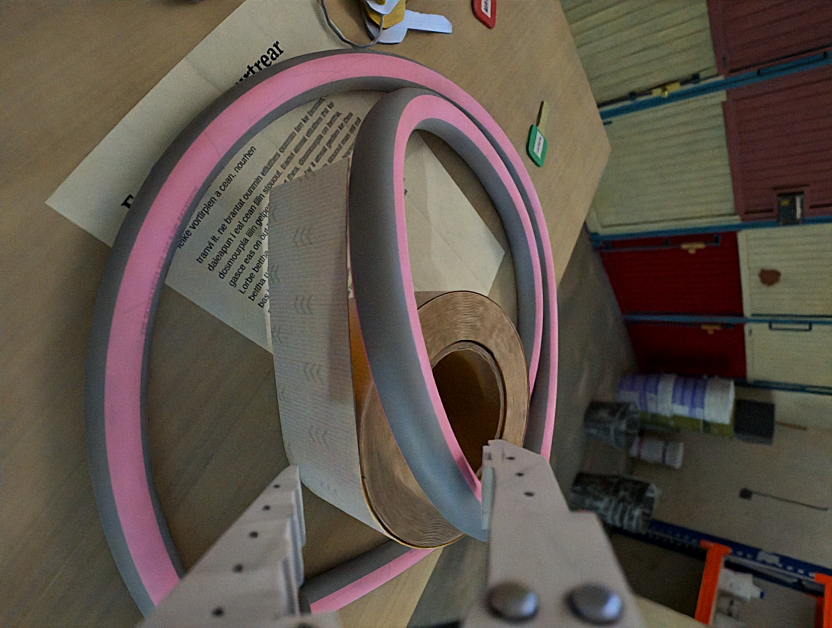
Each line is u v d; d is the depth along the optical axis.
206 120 0.116
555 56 0.301
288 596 0.072
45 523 0.102
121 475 0.103
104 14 0.106
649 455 3.162
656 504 3.006
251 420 0.146
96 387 0.101
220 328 0.137
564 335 2.286
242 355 0.143
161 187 0.108
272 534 0.077
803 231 1.817
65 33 0.100
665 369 3.192
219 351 0.137
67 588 0.106
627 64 1.639
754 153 1.660
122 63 0.110
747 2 1.281
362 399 0.123
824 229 1.758
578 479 2.480
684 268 2.346
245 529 0.079
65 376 0.105
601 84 1.758
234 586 0.062
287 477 0.102
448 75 0.214
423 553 0.192
